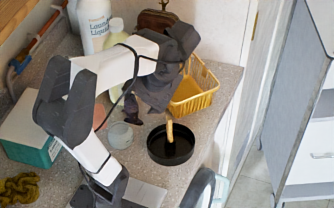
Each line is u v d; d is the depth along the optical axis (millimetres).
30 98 1209
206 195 1610
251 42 1227
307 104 1490
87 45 1301
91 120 743
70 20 1470
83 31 1266
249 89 1548
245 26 1186
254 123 1977
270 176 1992
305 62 1487
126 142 1199
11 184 1162
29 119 1165
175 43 832
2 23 852
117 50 766
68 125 709
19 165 1222
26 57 1278
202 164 1516
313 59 1418
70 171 1179
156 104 1006
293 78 1611
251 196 2064
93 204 1015
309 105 1456
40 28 1389
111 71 747
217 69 1288
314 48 1405
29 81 1398
